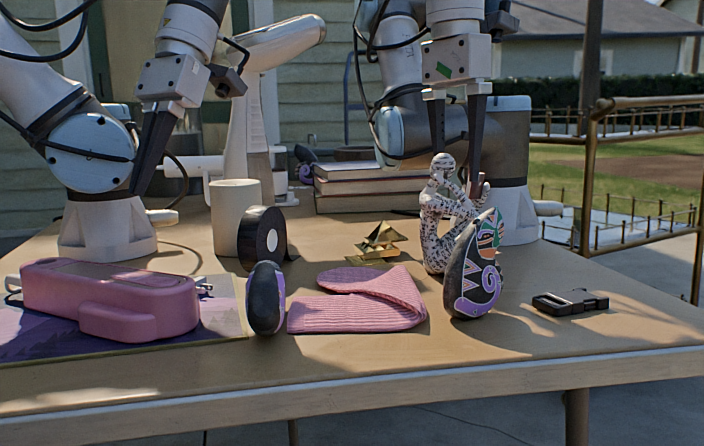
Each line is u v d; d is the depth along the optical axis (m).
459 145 0.836
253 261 0.712
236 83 0.752
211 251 0.867
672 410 1.874
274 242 0.755
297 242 0.910
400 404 0.483
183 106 0.679
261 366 0.490
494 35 0.724
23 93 0.671
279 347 0.526
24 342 0.547
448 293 0.569
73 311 0.587
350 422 1.828
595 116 1.668
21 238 3.553
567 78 12.916
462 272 0.563
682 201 5.195
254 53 0.900
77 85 0.697
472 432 1.765
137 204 0.854
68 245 0.824
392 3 0.919
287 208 1.198
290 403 0.465
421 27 0.965
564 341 0.529
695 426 1.786
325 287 0.673
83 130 0.677
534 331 0.551
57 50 3.399
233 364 0.495
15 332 0.571
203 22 0.689
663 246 3.812
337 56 3.674
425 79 0.707
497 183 0.862
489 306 0.582
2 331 0.574
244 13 3.545
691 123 13.677
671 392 1.984
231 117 0.954
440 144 0.725
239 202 0.815
